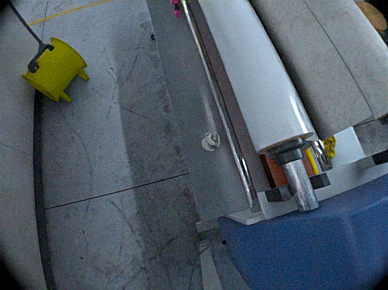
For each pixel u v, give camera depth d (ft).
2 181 3.707
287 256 1.097
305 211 1.202
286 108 1.167
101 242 4.624
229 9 1.437
